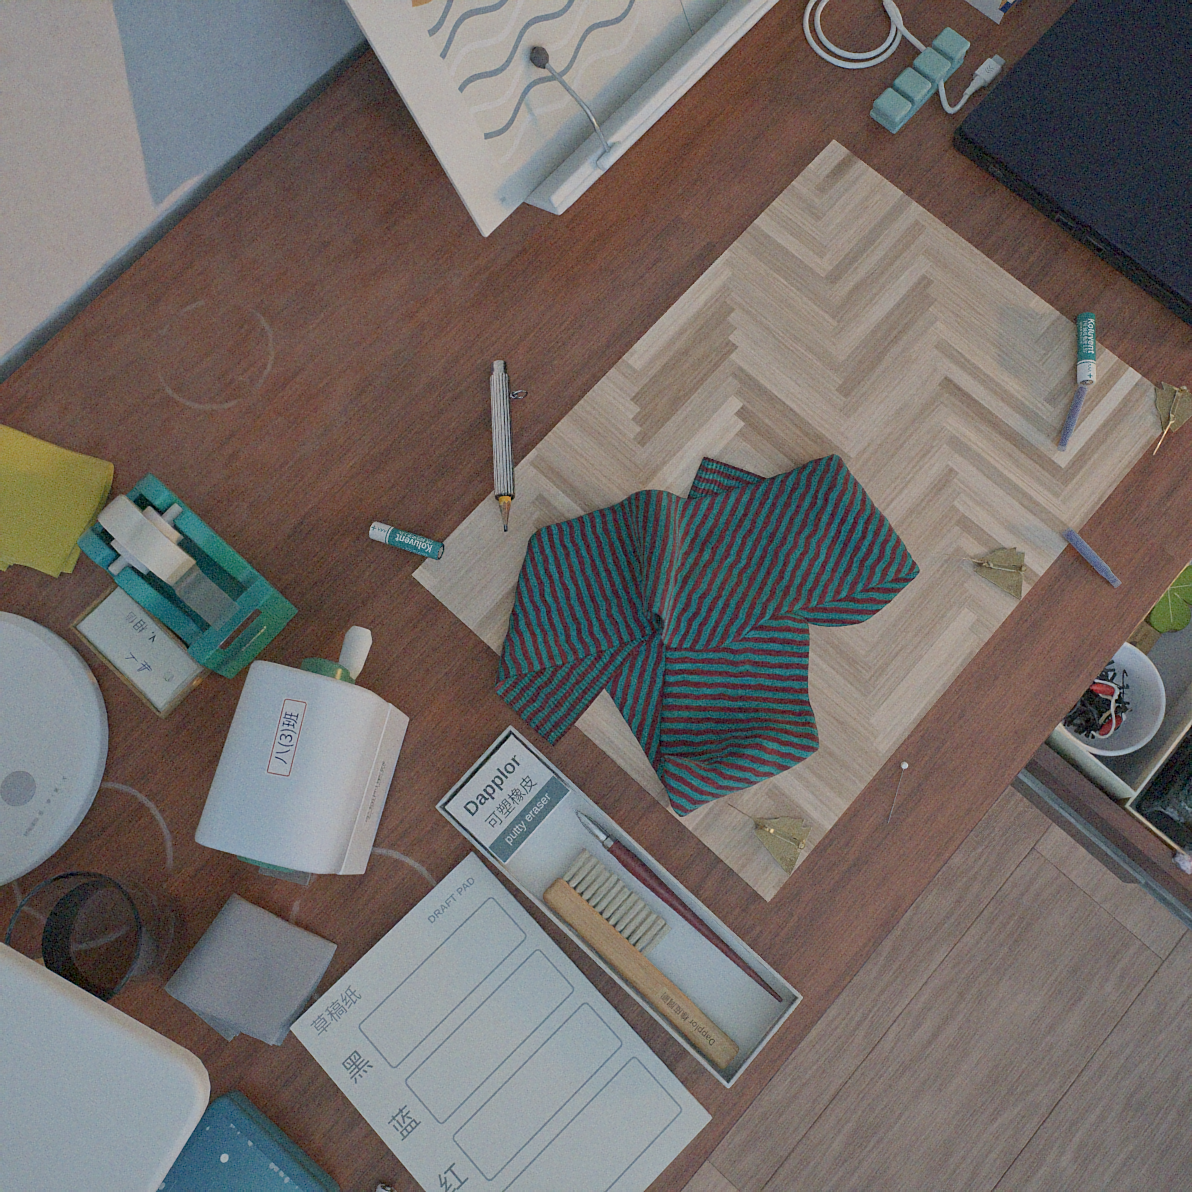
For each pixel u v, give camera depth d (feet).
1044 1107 4.218
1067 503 2.177
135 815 2.056
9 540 2.151
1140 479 2.198
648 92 2.238
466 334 2.274
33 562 2.150
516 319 2.282
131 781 2.071
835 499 2.135
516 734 2.029
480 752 2.080
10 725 2.031
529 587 2.103
